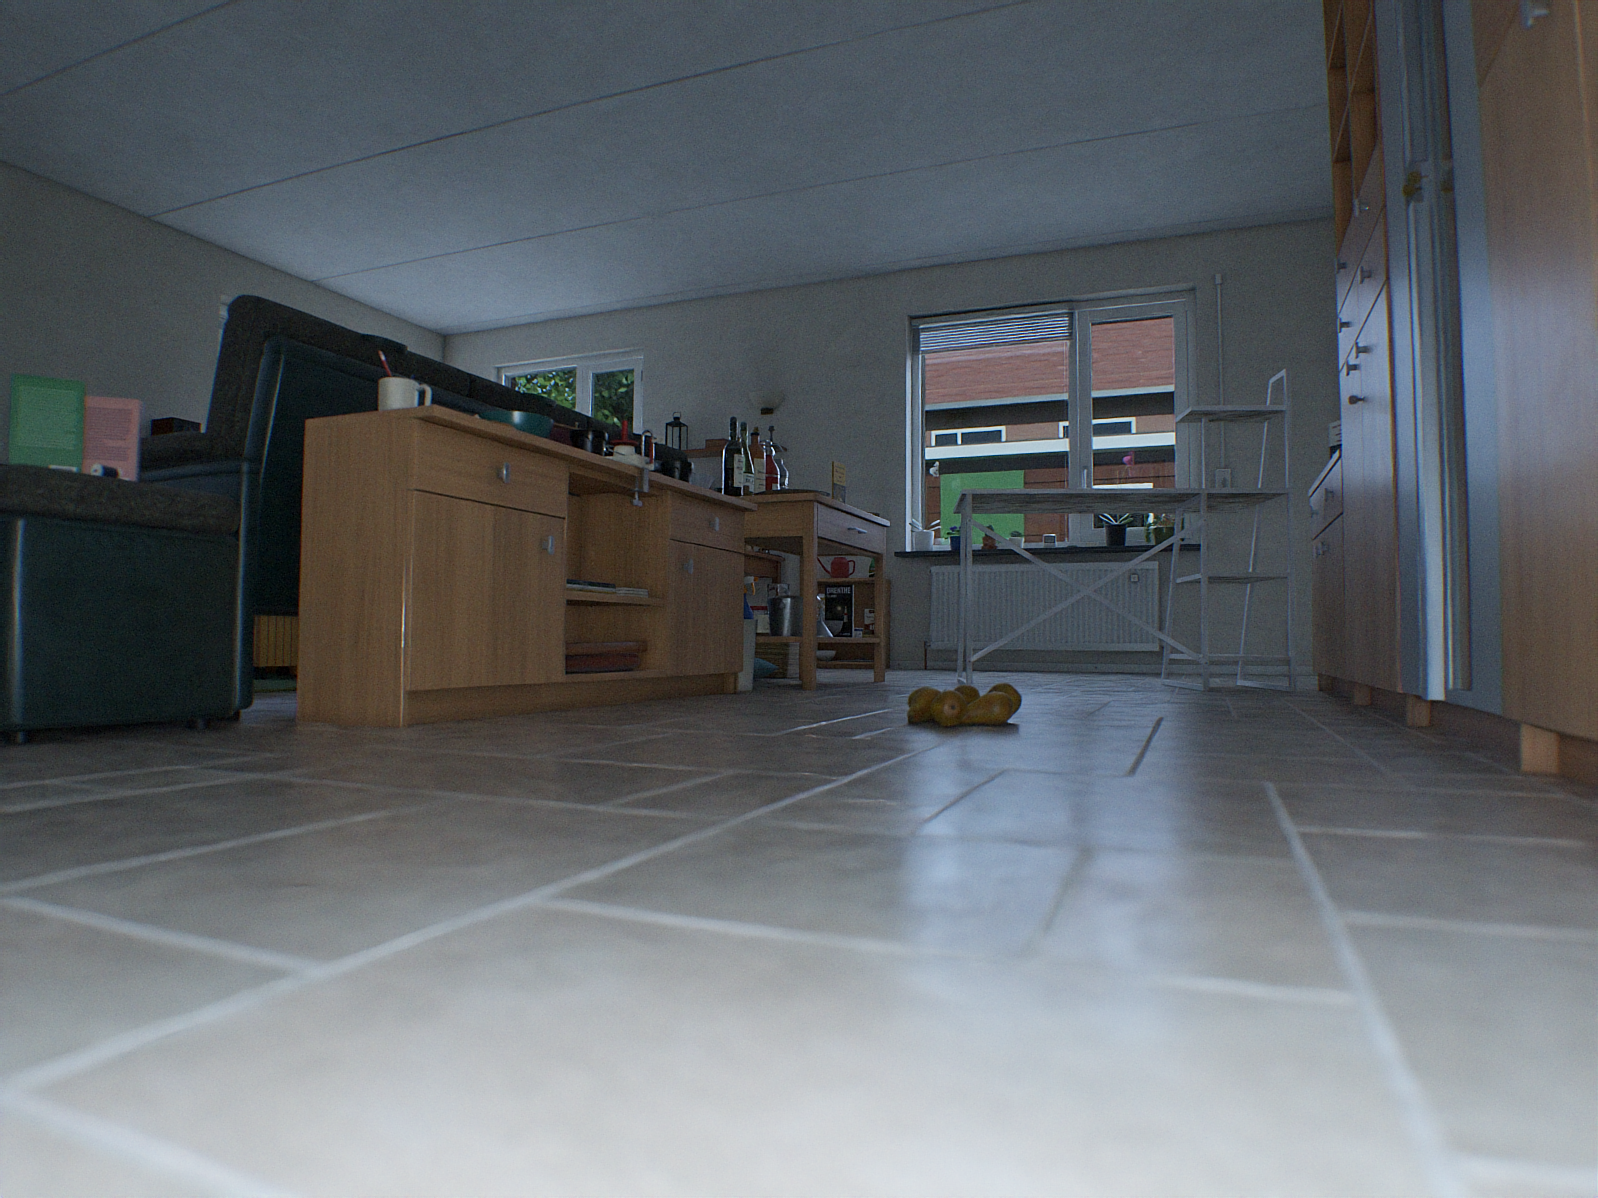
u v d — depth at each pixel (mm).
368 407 2257
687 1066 401
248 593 1994
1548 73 1099
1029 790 1170
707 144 4904
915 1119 357
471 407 2565
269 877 703
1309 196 5346
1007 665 6211
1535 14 1090
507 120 4678
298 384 2075
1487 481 1441
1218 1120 353
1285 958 540
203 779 1174
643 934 585
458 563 2022
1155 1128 348
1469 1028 433
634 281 6825
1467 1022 440
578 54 4123
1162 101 4433
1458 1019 444
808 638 3532
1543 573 1179
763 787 1184
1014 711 2181
